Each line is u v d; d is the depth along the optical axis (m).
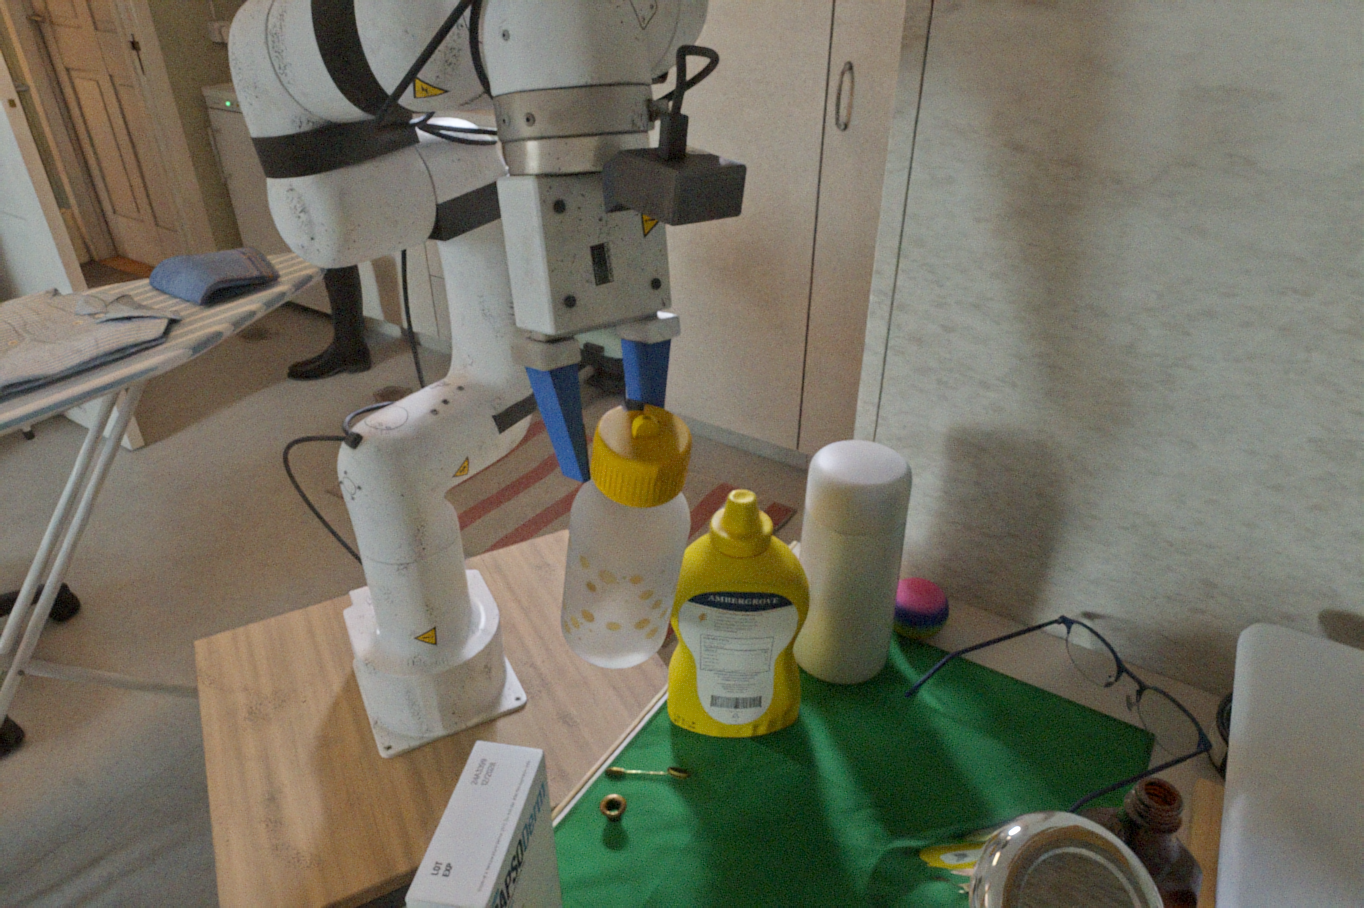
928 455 0.721
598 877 0.545
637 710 0.792
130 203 3.939
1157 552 0.652
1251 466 0.591
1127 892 0.324
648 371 0.486
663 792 0.598
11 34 3.672
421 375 0.743
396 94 0.427
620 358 2.876
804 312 2.303
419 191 0.586
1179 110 0.525
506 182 0.426
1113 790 0.563
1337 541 0.582
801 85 2.042
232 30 0.521
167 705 1.841
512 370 0.718
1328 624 0.609
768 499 2.474
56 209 2.333
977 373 0.667
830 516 0.610
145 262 4.093
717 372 2.547
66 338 1.256
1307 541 0.592
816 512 0.620
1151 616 0.677
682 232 2.400
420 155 0.591
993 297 0.635
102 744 1.755
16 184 2.318
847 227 2.134
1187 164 0.535
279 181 0.552
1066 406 0.641
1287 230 0.523
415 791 0.719
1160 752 0.628
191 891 1.493
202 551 2.283
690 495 2.492
